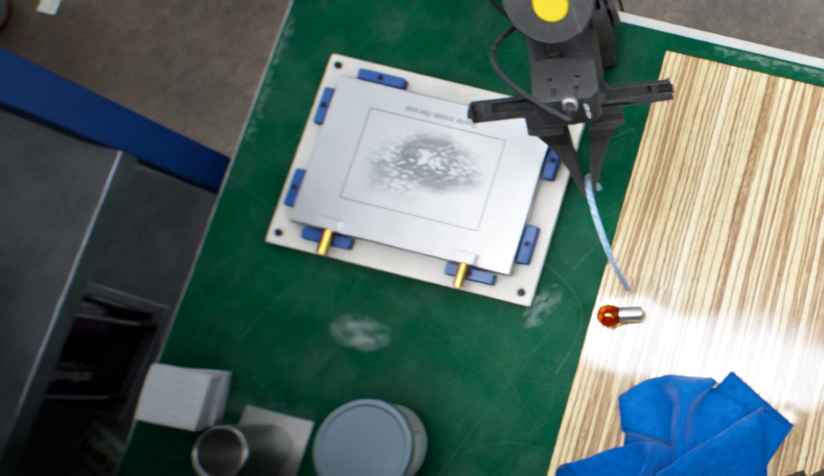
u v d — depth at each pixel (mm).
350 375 778
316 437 720
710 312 790
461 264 768
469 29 841
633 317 773
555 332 786
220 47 1707
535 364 781
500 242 779
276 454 738
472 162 793
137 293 1072
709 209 808
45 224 720
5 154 731
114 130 719
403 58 835
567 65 582
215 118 1679
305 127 821
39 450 1036
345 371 778
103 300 1021
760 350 783
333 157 793
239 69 1698
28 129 735
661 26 845
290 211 797
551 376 779
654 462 736
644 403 758
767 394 776
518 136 798
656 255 799
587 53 628
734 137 821
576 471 747
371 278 794
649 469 731
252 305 789
